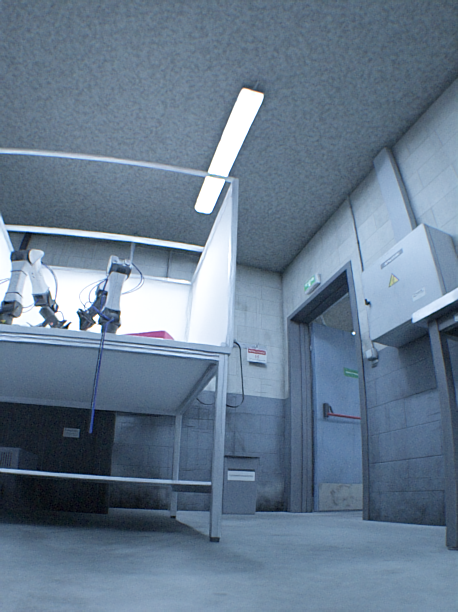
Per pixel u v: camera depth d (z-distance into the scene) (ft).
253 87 5.593
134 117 6.397
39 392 6.441
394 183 6.649
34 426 7.151
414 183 6.305
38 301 4.873
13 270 4.099
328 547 3.633
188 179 8.447
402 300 5.869
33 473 3.688
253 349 11.683
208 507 10.401
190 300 8.385
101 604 1.543
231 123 6.418
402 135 6.467
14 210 9.171
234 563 2.761
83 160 7.579
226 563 2.752
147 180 8.447
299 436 11.120
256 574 2.377
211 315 5.909
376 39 4.273
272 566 2.661
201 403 10.983
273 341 12.181
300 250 11.466
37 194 8.630
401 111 5.821
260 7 3.893
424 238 5.307
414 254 5.557
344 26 4.111
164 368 5.057
